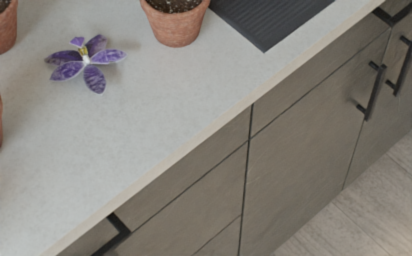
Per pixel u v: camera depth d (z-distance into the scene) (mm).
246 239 1450
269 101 1099
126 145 923
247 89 970
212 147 1060
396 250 1767
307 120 1265
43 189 889
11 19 956
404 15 1144
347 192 1850
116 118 945
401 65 1441
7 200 881
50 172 902
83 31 1022
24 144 923
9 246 849
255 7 1045
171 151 919
